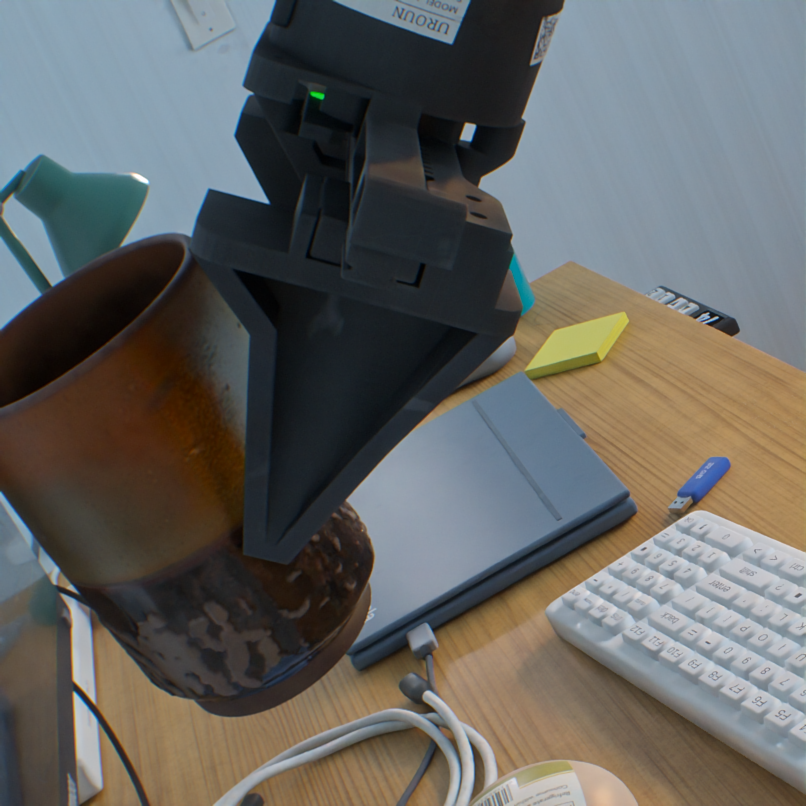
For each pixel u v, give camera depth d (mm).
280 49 268
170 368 276
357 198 229
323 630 318
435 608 966
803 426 1018
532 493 1038
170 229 1976
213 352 287
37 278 1192
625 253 2308
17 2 1762
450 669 920
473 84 271
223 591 299
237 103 1960
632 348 1262
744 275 2413
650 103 2242
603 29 2168
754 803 705
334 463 290
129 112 1892
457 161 284
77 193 1184
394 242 221
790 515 922
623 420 1141
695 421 1090
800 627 775
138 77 1881
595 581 893
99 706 1080
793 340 2493
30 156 1846
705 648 787
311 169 289
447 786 812
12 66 1790
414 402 273
